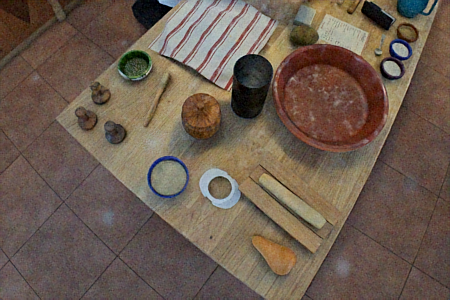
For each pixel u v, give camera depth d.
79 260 1.396
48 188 1.597
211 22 1.108
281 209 0.775
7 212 1.512
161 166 0.840
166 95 1.001
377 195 1.562
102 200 1.571
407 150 1.695
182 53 1.064
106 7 2.344
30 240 1.437
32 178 1.625
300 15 1.145
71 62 2.067
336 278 1.342
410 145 1.711
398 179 1.604
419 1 1.089
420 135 1.743
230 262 0.729
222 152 0.896
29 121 1.822
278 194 0.778
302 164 0.871
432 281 1.300
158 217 1.528
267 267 0.720
